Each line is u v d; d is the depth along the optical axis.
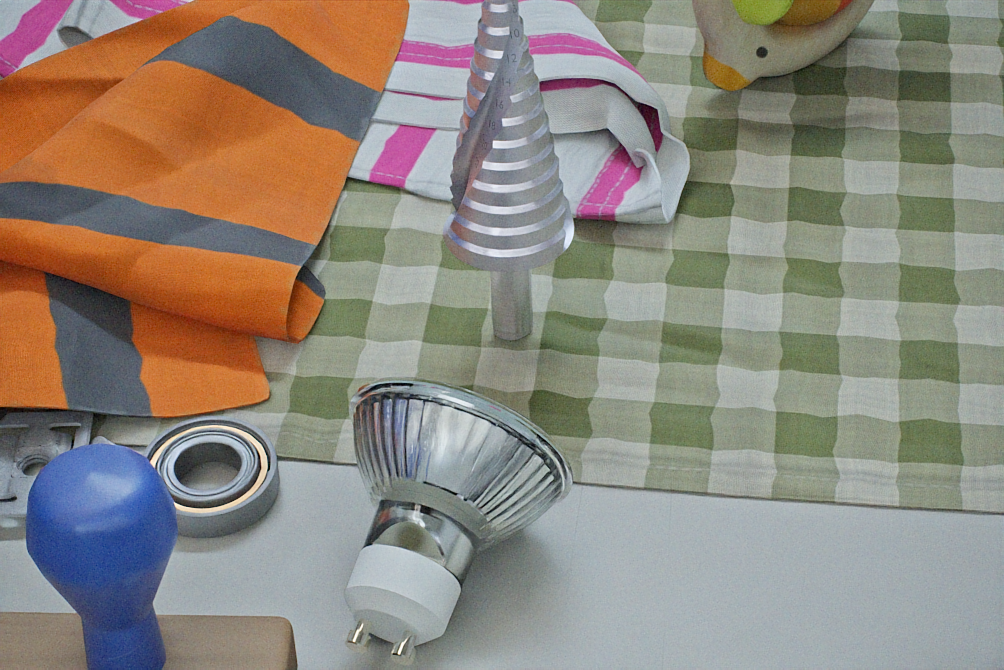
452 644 0.523
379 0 0.698
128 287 0.592
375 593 0.508
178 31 0.685
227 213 0.618
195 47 0.651
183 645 0.498
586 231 0.628
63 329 0.587
